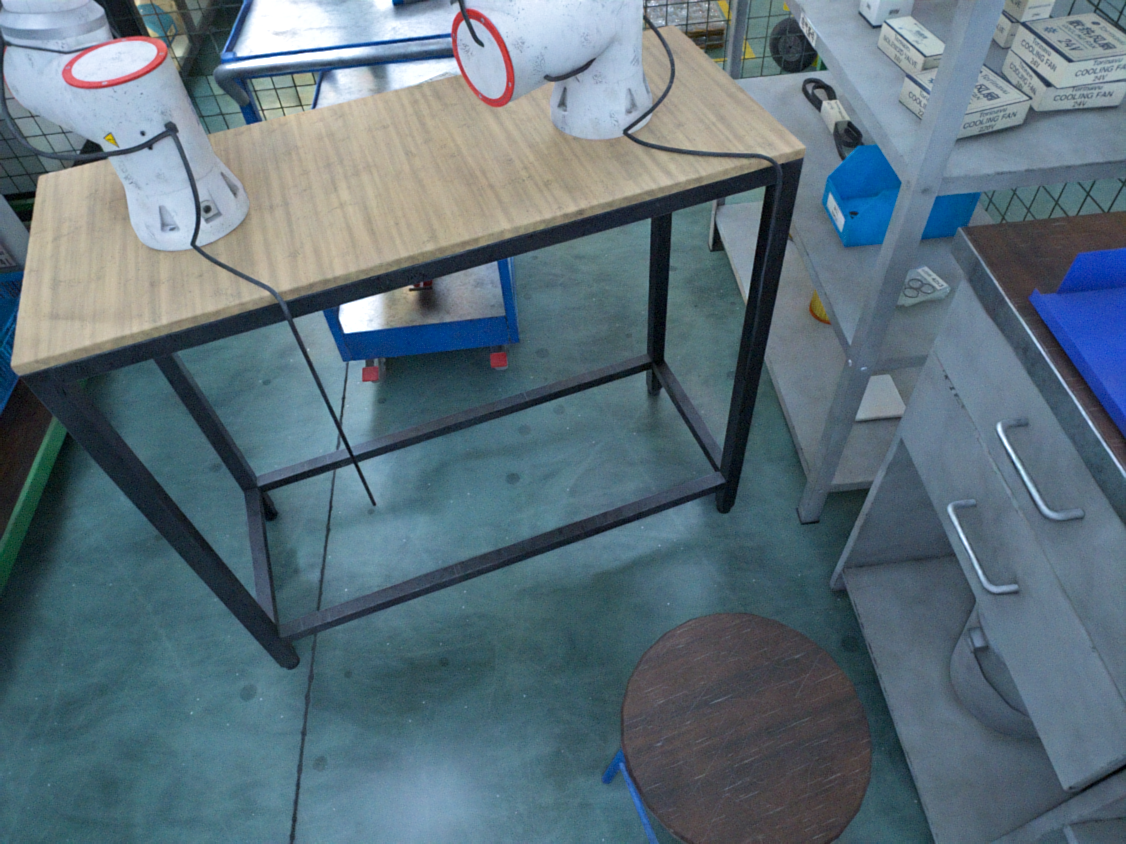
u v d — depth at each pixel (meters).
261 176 1.079
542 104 1.155
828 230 1.550
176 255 0.976
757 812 0.866
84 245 1.003
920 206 1.073
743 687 0.956
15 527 1.638
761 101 1.876
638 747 0.919
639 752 0.915
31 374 0.882
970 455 0.974
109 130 0.872
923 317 1.380
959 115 0.968
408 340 1.909
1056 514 0.770
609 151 1.064
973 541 0.989
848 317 1.392
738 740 0.916
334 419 1.050
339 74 2.035
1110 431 0.716
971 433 0.966
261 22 1.472
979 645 1.178
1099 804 0.817
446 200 1.014
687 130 1.085
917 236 1.114
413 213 1.001
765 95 1.893
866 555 1.505
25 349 0.883
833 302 1.419
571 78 1.050
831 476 1.584
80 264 0.978
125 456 1.026
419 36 1.350
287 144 1.129
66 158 0.891
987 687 1.245
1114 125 1.100
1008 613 0.925
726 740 0.917
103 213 1.047
